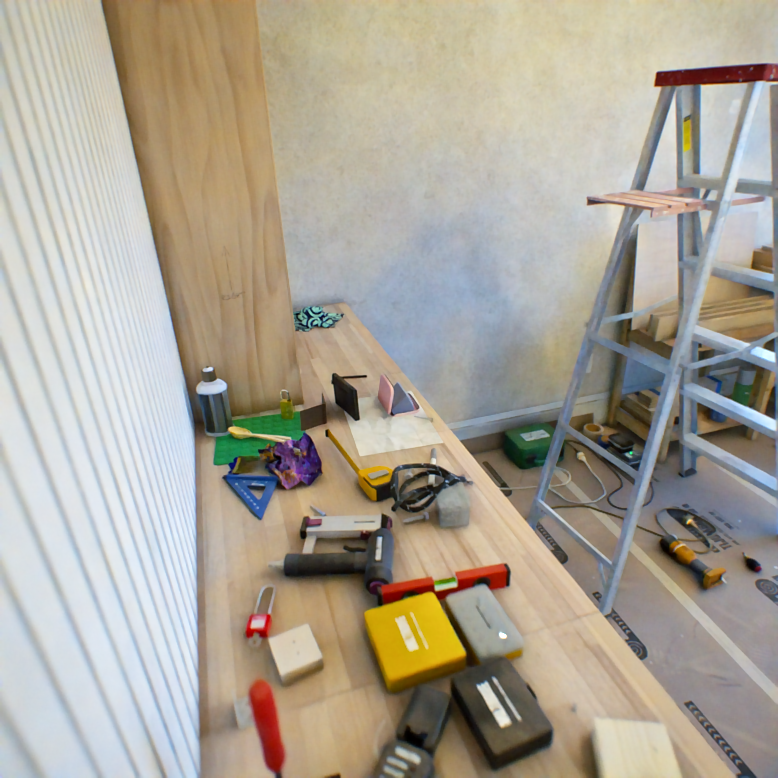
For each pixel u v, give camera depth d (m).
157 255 1.316
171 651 0.675
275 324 1.475
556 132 2.406
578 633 0.877
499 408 2.946
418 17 2.058
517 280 2.655
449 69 2.167
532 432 2.919
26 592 0.310
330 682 0.818
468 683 0.770
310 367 1.825
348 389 1.479
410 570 1.011
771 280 1.761
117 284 0.750
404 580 0.990
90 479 0.471
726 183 1.504
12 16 0.475
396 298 2.505
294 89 2.035
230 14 1.163
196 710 0.769
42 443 0.375
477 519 1.128
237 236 1.353
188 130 1.229
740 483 2.669
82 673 0.372
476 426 2.928
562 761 0.707
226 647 0.878
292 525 1.132
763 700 1.707
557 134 2.411
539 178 2.471
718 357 1.707
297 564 0.991
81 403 0.484
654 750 0.677
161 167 1.243
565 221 2.601
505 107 2.295
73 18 0.761
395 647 0.826
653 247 2.698
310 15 1.953
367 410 1.549
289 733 0.752
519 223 2.534
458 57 2.159
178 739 0.624
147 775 0.478
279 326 1.480
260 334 1.474
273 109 2.041
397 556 1.043
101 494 0.496
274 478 1.248
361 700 0.791
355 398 1.471
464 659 0.815
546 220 2.568
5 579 0.292
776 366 1.903
